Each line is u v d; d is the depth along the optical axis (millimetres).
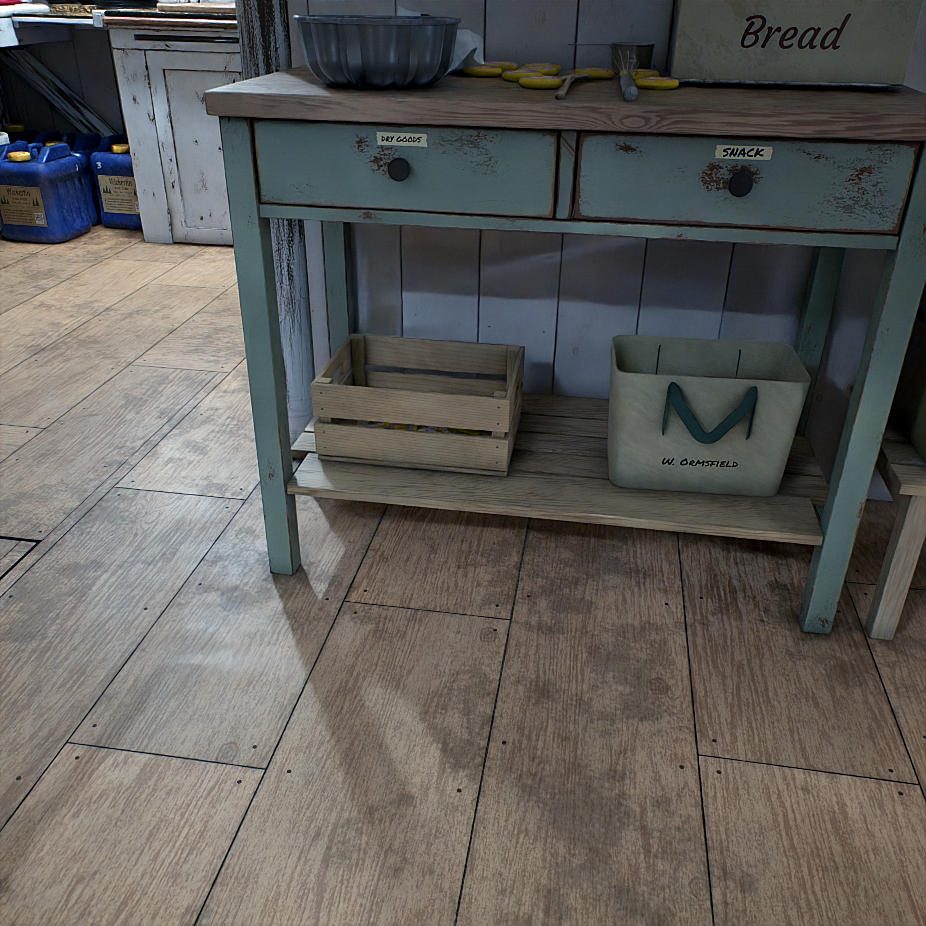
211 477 2125
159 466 2169
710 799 1310
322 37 1334
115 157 3992
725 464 1635
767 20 1415
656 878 1194
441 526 1949
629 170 1316
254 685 1505
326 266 1958
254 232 1452
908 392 1627
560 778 1340
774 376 1733
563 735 1415
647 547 1888
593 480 1713
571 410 1990
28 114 4329
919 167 1253
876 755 1390
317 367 2145
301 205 1427
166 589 1737
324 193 1405
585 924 1135
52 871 1193
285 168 1397
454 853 1223
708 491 1669
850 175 1273
